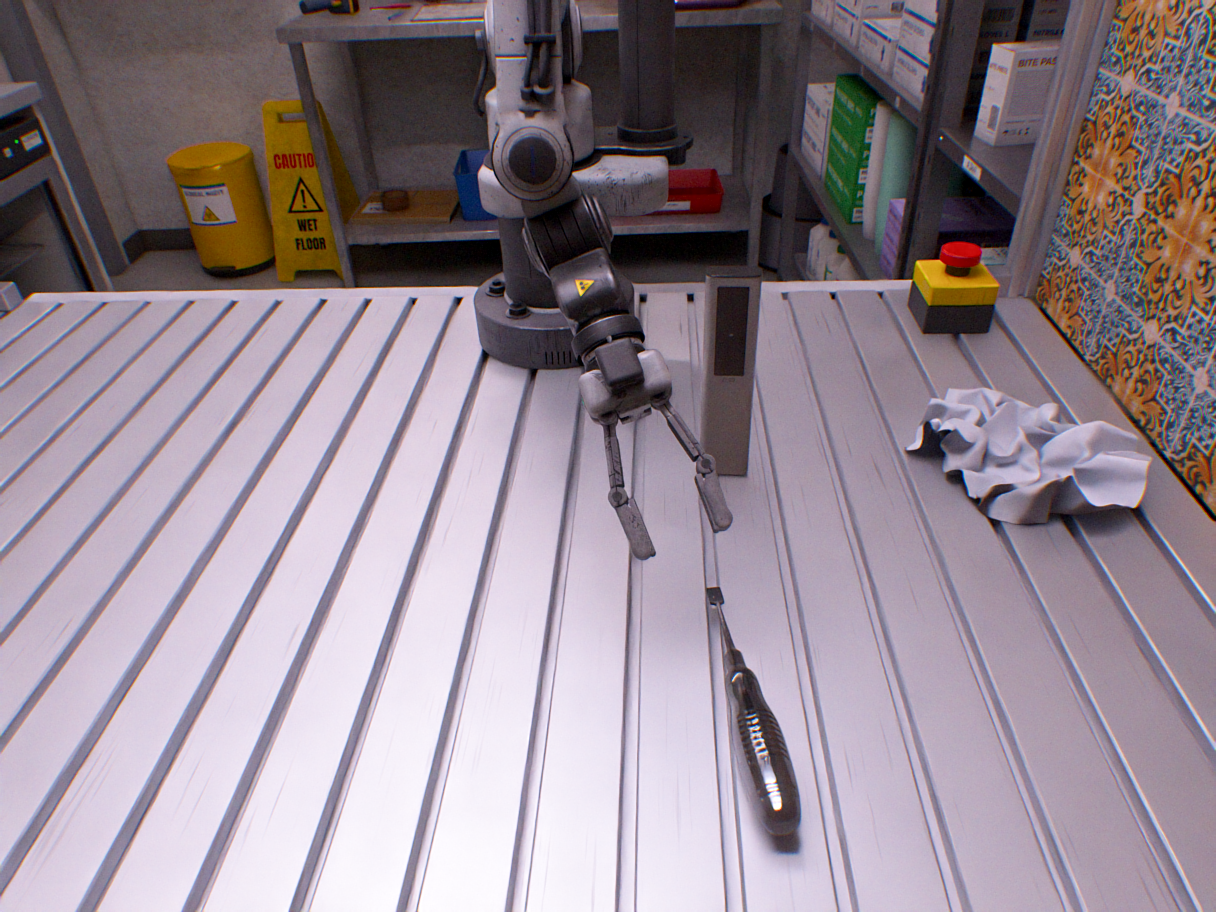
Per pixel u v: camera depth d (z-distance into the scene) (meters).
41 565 0.645
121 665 0.561
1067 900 0.427
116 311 1.009
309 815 0.468
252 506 0.694
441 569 0.624
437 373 0.860
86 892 0.437
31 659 0.568
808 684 0.542
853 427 0.754
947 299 0.863
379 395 0.829
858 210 2.083
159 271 3.377
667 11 0.756
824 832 0.449
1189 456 0.671
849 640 0.555
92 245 2.235
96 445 0.776
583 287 0.522
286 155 3.079
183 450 0.764
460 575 0.618
